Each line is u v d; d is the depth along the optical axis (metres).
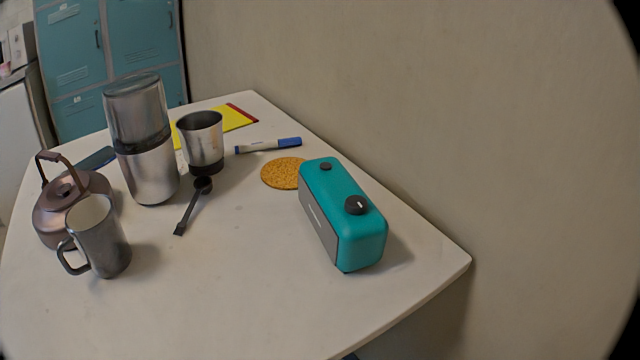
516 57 0.281
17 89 1.078
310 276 0.397
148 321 0.324
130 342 0.295
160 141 0.456
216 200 0.520
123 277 0.375
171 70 1.734
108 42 1.425
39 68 1.326
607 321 0.212
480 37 0.313
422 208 0.497
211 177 0.573
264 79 0.876
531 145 0.299
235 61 1.040
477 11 0.301
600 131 0.211
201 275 0.392
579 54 0.207
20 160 1.249
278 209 0.504
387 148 0.531
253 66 0.918
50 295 0.323
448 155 0.420
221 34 1.096
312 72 0.658
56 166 0.606
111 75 1.534
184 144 0.534
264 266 0.410
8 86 1.091
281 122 0.759
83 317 0.309
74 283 0.351
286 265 0.412
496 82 0.317
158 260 0.407
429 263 0.409
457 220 0.436
